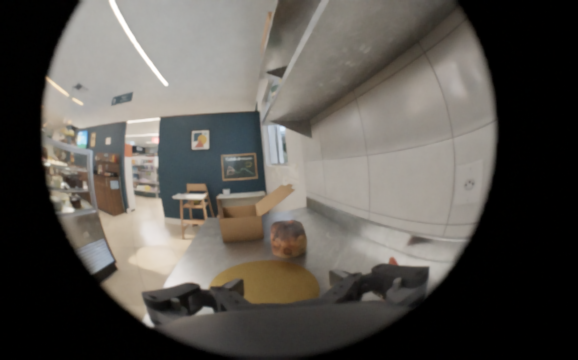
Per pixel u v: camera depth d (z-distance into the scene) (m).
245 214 0.633
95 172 1.411
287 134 1.224
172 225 1.930
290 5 0.380
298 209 0.788
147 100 2.560
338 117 0.547
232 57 1.921
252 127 2.768
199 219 2.167
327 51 0.252
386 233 0.242
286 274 0.243
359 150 0.432
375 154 0.358
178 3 0.838
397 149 0.276
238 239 0.452
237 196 2.171
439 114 0.144
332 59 0.278
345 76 0.348
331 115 0.595
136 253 0.725
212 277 0.220
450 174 0.103
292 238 0.346
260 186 2.542
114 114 2.651
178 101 2.982
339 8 0.145
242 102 3.597
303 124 0.778
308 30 0.211
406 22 0.121
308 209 0.760
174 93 2.594
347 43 0.222
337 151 0.561
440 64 0.113
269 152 2.437
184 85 2.399
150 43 1.190
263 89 2.310
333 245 0.345
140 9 0.656
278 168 1.580
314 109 0.615
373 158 0.366
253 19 1.298
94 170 1.419
